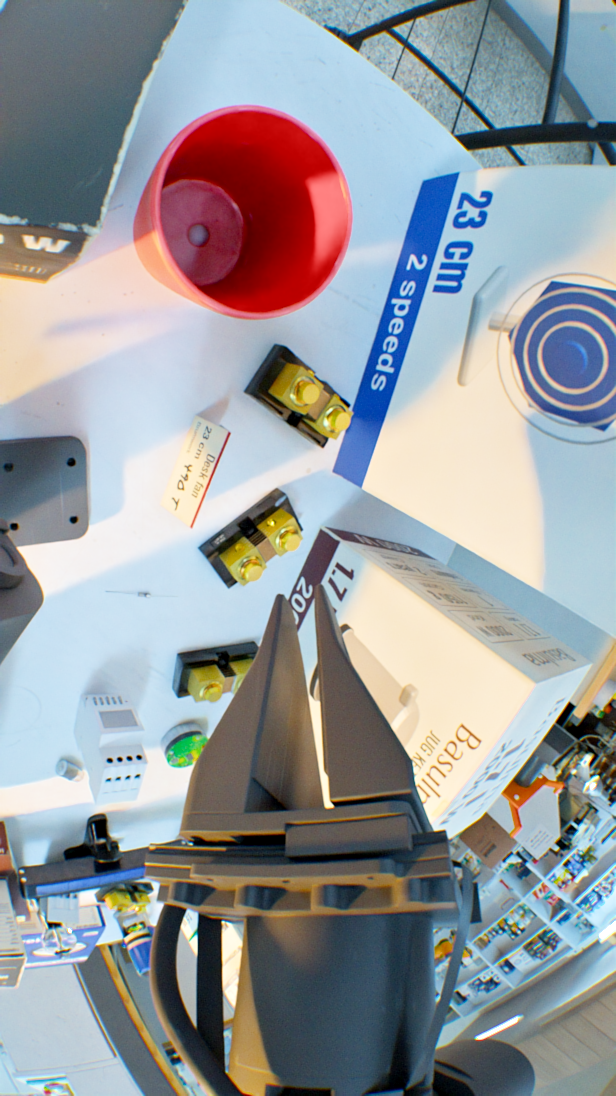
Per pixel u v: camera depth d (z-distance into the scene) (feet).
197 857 0.336
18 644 1.030
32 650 1.058
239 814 0.336
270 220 0.807
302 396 0.998
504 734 0.859
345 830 0.300
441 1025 0.216
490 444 0.906
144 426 0.983
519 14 2.751
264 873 0.289
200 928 0.362
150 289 0.857
